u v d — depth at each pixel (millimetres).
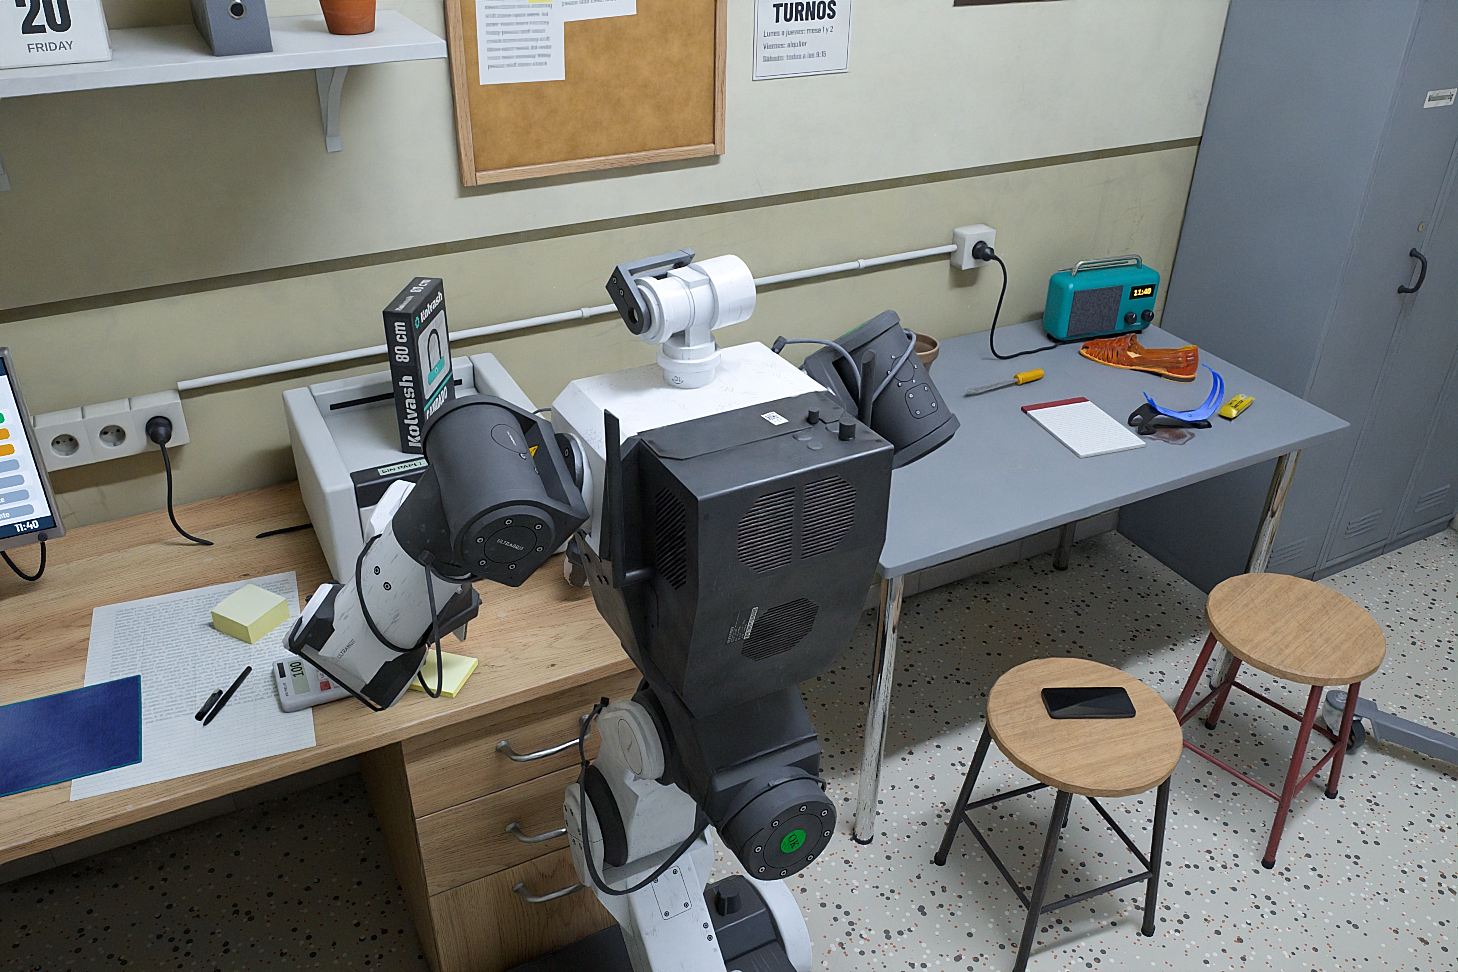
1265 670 2129
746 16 2082
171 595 1782
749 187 2252
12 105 1623
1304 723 2150
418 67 1861
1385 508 3106
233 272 1876
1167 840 2346
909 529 1982
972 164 2481
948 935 2143
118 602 1765
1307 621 2227
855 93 2263
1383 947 2127
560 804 1788
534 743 1702
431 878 1734
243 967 2052
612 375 1151
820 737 2588
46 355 1800
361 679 1132
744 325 2401
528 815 1767
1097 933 2150
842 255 2433
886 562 1897
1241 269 2738
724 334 2388
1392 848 2332
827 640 1161
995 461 2188
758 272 2355
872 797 2258
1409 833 2367
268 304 1926
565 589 1818
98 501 1946
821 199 2343
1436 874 2275
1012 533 1994
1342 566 3165
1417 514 3212
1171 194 2809
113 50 1503
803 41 2155
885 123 2329
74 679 1612
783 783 1187
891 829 2362
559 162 2028
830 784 2466
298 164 1844
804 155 2276
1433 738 2467
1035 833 2358
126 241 1778
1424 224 2567
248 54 1485
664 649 1110
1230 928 2162
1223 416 2365
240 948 2085
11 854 1362
